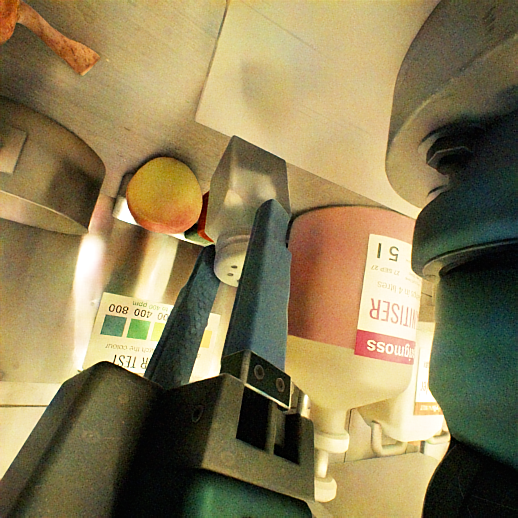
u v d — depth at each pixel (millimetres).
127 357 444
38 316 388
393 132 127
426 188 159
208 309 155
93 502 57
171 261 490
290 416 81
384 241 291
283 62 148
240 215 157
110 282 438
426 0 110
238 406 64
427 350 579
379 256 288
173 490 53
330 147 208
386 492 608
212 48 158
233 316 100
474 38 89
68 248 410
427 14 114
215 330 526
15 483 57
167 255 486
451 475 104
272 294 104
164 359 123
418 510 564
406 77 123
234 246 148
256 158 184
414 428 545
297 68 150
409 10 114
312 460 75
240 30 136
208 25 146
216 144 249
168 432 67
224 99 182
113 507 59
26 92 230
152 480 60
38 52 186
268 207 143
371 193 260
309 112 178
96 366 69
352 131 187
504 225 83
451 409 109
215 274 171
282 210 151
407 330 290
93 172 307
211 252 177
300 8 121
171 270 489
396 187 163
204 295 156
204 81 182
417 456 854
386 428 562
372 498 574
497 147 103
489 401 91
